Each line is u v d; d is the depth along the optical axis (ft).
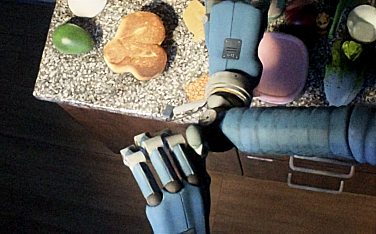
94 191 7.976
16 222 8.085
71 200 8.009
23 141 8.433
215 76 4.169
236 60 4.187
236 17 4.266
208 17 4.489
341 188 6.314
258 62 4.170
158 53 5.090
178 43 5.222
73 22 5.520
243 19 4.250
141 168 3.726
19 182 8.257
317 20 4.765
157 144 3.780
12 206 8.171
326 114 3.434
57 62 5.434
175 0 5.353
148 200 3.654
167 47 5.235
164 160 3.740
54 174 8.179
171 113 4.349
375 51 4.781
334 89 4.580
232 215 7.451
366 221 7.007
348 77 4.532
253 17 4.227
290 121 3.561
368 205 7.063
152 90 5.146
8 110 8.633
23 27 8.992
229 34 4.259
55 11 5.597
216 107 4.045
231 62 4.194
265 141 3.678
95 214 7.873
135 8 5.420
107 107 5.197
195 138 3.778
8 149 8.447
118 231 7.730
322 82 4.815
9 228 8.081
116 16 5.439
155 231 3.694
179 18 5.292
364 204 7.080
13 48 8.923
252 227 7.341
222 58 4.228
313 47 4.924
